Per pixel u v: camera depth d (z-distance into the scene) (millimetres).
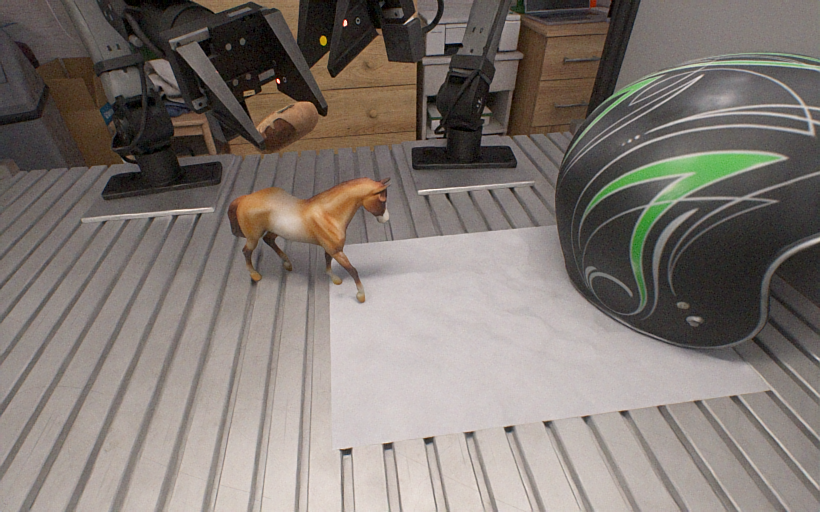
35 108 1450
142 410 406
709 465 354
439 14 489
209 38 388
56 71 2005
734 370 425
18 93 1413
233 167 808
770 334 461
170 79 1773
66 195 738
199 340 473
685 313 405
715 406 395
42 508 340
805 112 317
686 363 433
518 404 402
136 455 382
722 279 364
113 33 609
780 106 323
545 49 1758
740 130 329
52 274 570
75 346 477
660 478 358
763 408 393
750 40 547
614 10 763
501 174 741
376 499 339
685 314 406
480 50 668
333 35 389
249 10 387
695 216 350
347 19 394
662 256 379
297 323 490
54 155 1534
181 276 560
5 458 374
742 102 334
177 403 411
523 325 479
